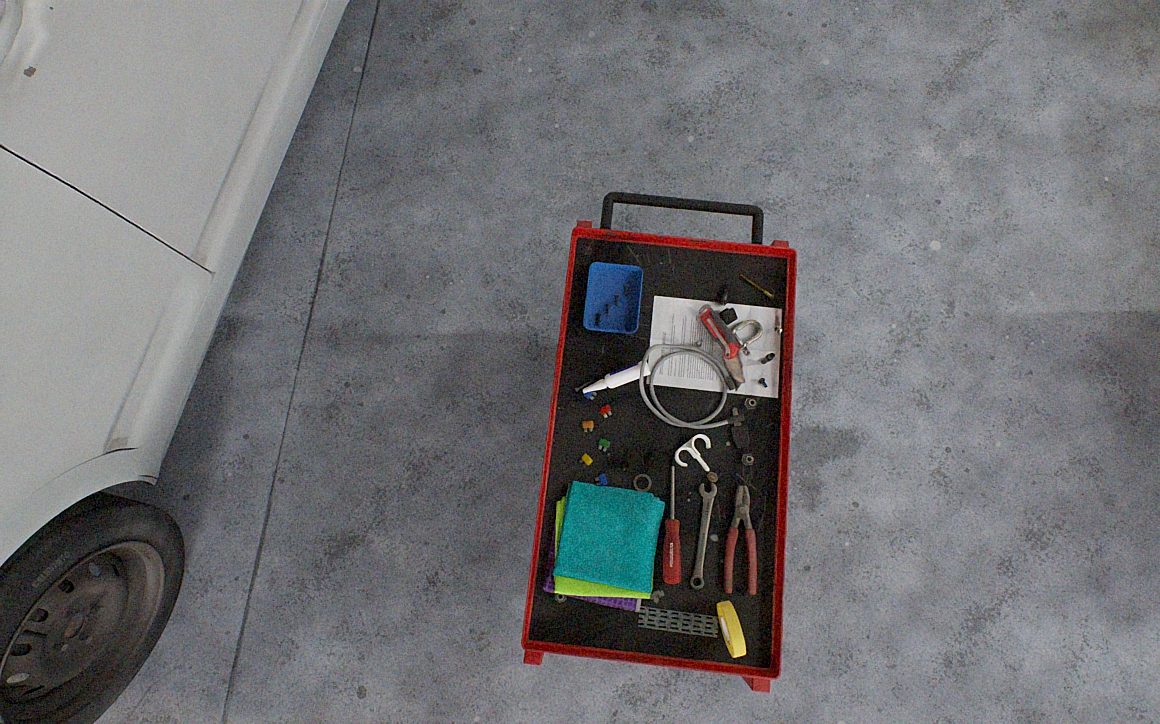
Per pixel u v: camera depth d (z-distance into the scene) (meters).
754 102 2.105
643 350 1.090
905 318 1.937
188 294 1.554
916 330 1.929
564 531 1.000
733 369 1.066
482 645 1.733
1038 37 2.157
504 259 1.983
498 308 1.948
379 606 1.757
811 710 1.695
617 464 1.047
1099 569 1.773
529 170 2.051
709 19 2.177
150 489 1.829
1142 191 2.029
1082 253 1.983
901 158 2.057
